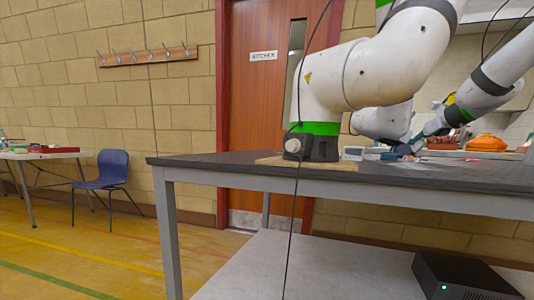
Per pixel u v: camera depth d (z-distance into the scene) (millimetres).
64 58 2592
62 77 2690
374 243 2086
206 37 2009
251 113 2179
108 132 2730
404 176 495
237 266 1399
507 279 1365
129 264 1841
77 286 1553
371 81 453
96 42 2389
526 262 1751
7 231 2369
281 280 1275
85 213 2991
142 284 1601
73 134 2933
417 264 1357
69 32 2459
